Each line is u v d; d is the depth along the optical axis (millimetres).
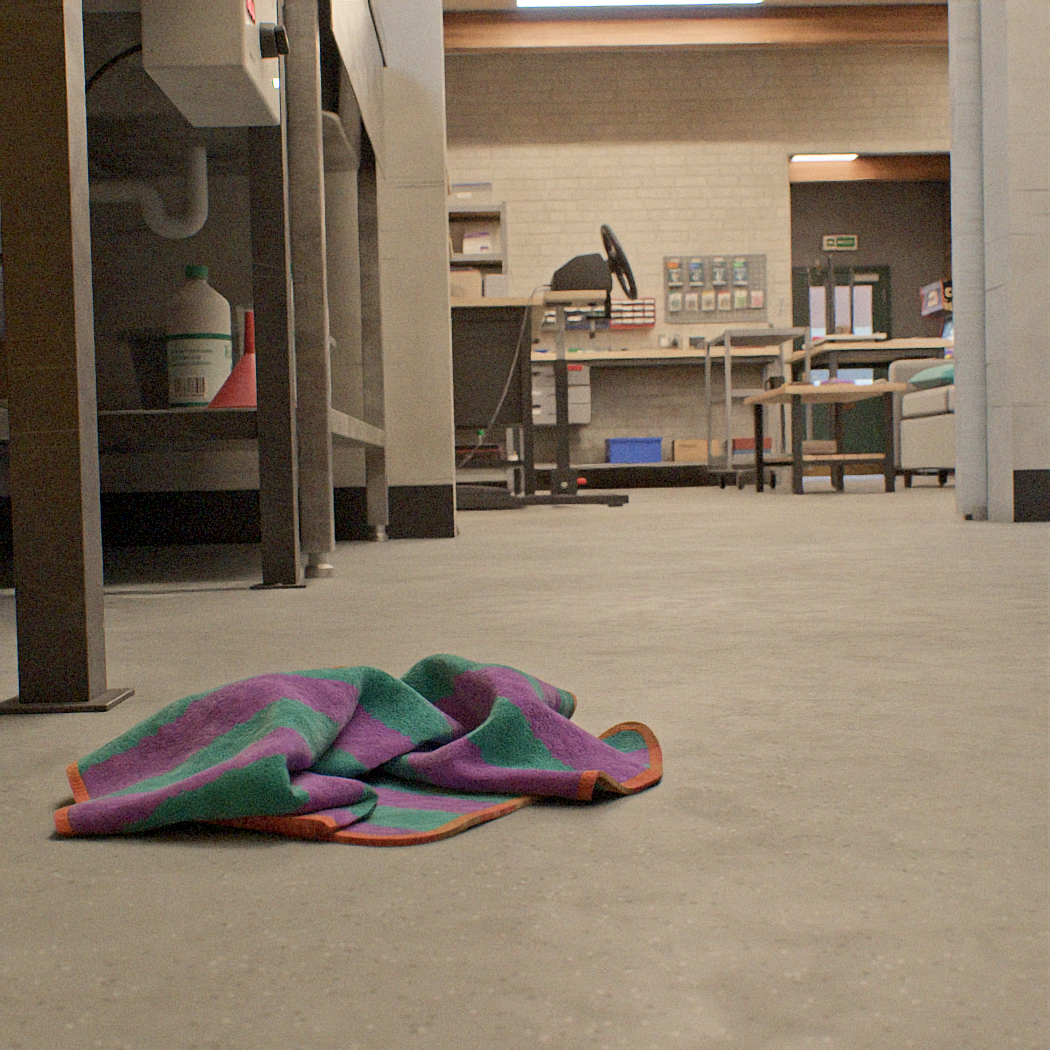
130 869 441
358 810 483
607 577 1615
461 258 9795
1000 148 2807
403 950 359
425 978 339
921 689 754
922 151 10376
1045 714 670
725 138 10262
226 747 508
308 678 537
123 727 700
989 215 2877
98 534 788
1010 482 2801
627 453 9868
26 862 453
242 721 515
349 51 1949
